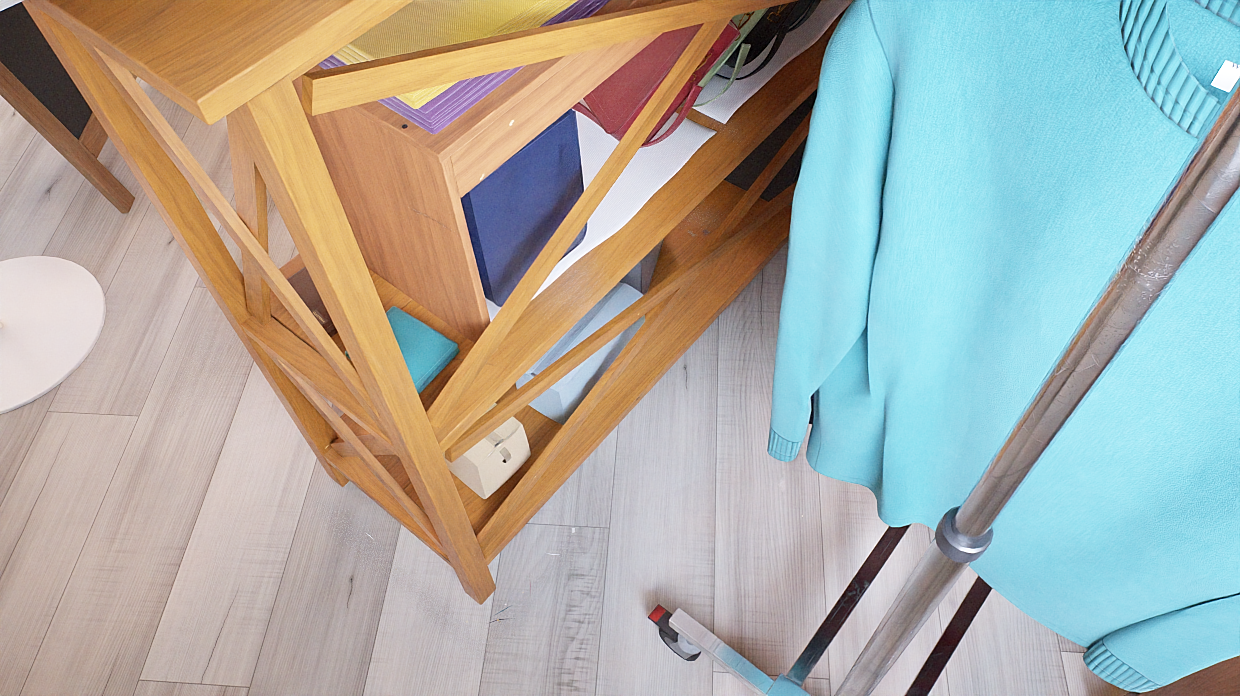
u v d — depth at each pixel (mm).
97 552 1561
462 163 923
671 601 1486
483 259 1121
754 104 1433
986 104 588
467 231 991
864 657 944
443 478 1155
